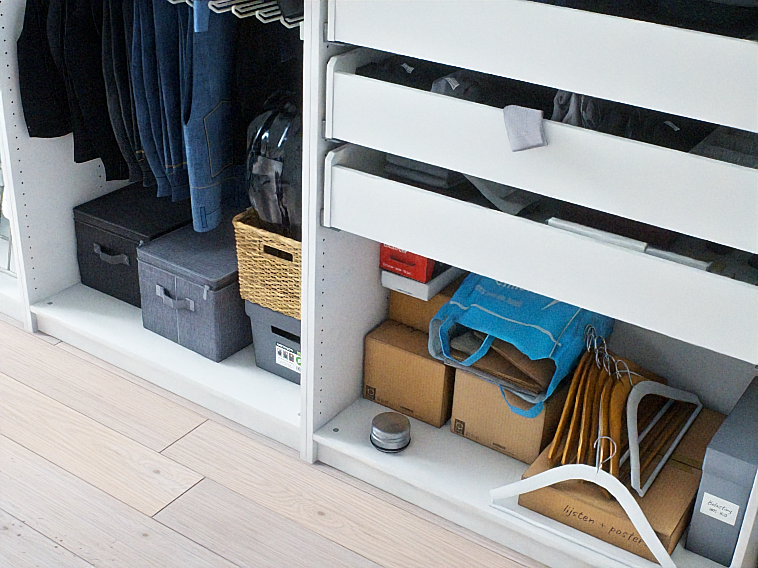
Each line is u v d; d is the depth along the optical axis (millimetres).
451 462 2303
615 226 2090
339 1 1893
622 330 2469
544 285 1873
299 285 2381
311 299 2213
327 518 2249
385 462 2293
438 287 2376
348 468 2380
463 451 2342
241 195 2532
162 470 2371
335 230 2117
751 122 1551
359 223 2067
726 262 2001
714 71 1554
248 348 2701
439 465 2292
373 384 2480
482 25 1746
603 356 2269
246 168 2338
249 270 2451
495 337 2240
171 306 2613
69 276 2948
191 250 2678
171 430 2511
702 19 1808
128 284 2844
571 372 2321
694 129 1778
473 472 2275
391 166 2190
